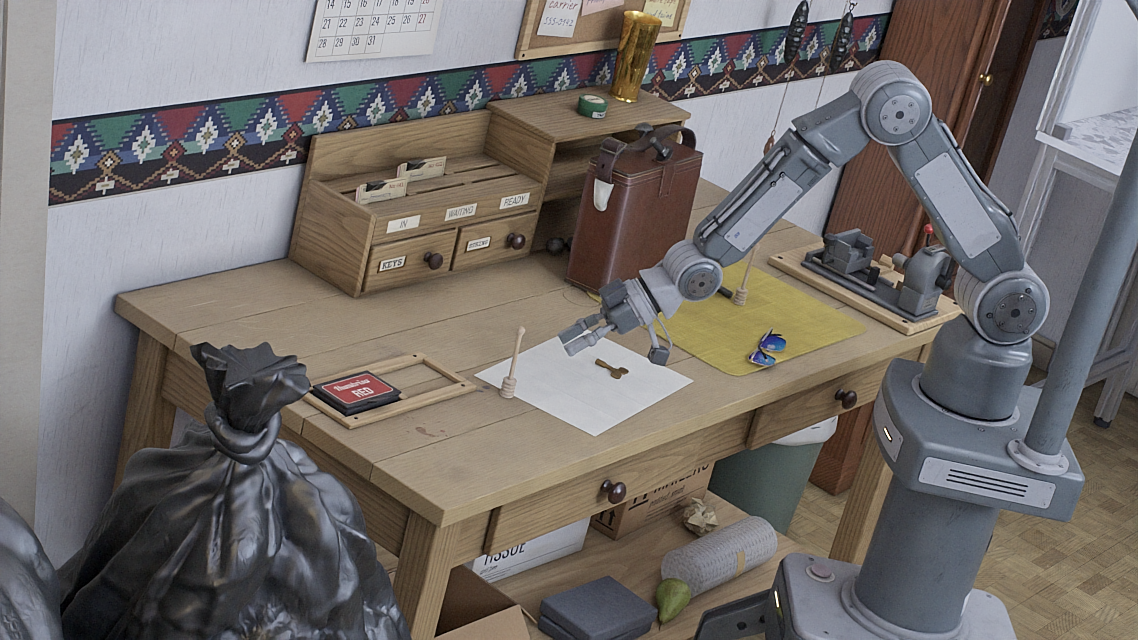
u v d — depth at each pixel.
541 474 2.771
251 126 3.031
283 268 3.167
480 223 3.297
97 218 2.871
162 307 2.948
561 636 3.445
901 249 4.466
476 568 3.514
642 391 3.077
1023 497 2.971
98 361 2.994
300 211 3.169
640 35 3.553
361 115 3.212
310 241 3.167
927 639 3.181
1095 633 4.327
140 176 2.900
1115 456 5.180
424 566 2.712
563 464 2.810
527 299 3.283
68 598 2.383
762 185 2.875
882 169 4.466
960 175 2.914
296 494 2.296
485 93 3.432
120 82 2.796
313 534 2.291
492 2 3.343
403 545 2.730
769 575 3.826
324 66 3.097
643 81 3.783
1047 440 2.941
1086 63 4.337
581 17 3.531
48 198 2.785
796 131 2.880
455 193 3.258
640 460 3.010
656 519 3.904
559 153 3.619
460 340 3.087
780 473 4.197
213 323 2.941
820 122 2.856
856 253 3.622
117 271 2.946
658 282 2.919
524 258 3.433
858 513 3.821
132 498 2.302
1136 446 5.269
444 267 3.265
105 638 2.337
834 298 3.606
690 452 3.122
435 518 2.635
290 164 3.133
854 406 3.519
